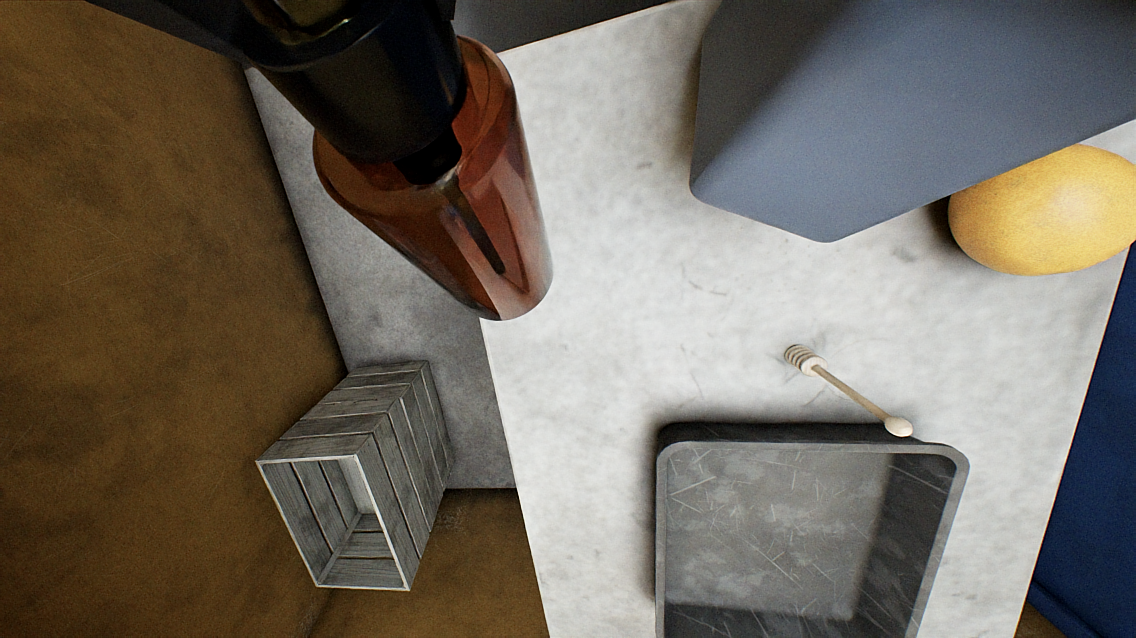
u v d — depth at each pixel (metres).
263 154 1.236
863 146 0.139
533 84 0.305
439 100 0.050
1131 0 0.086
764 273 0.318
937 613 0.392
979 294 0.294
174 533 0.822
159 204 0.890
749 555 0.408
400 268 1.320
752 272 0.320
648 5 0.755
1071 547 0.835
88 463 0.699
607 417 0.391
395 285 1.345
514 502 1.475
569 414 0.398
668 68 0.285
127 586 0.730
